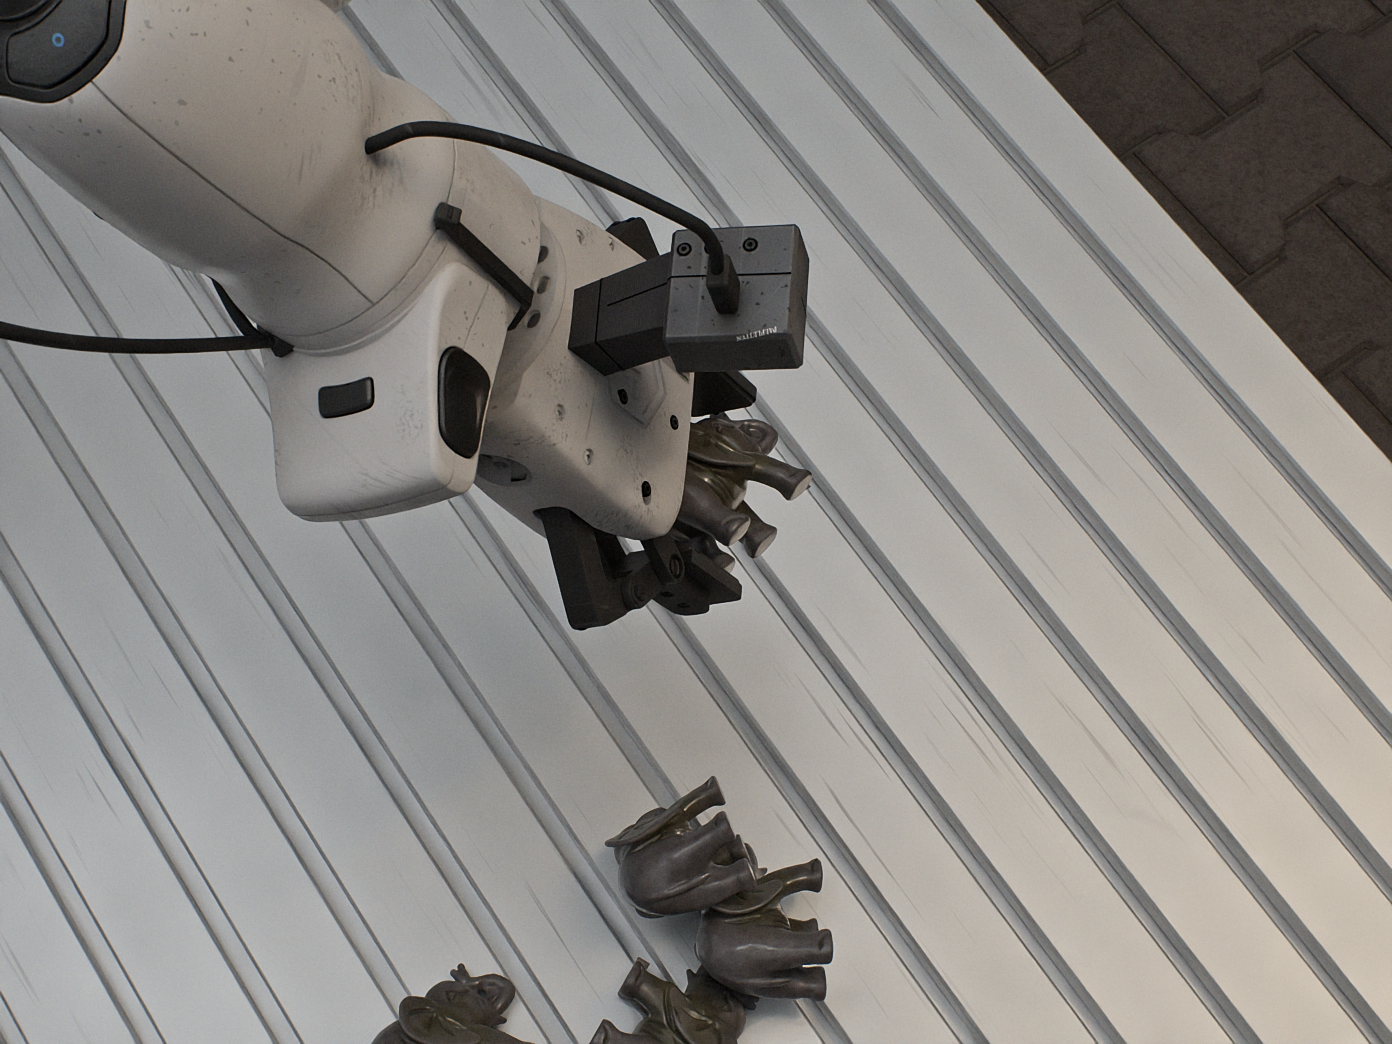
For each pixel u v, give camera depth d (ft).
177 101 1.808
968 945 2.988
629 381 2.392
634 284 2.262
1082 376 3.413
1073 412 3.341
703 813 3.065
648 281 2.250
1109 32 6.567
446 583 3.211
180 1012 2.940
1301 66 6.516
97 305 3.453
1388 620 3.198
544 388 2.253
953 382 3.362
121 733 3.108
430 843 3.083
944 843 3.049
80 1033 2.927
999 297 3.427
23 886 3.012
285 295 2.033
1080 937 2.994
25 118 1.808
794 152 3.546
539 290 2.268
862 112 3.616
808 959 2.823
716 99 3.584
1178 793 3.124
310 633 3.188
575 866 3.071
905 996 2.957
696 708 3.131
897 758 3.143
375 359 2.082
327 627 3.180
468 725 3.117
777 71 3.609
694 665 3.201
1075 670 3.203
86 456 3.295
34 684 3.138
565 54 3.620
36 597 3.239
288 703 3.129
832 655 3.172
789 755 3.102
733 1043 2.820
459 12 3.661
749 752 3.104
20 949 2.975
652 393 2.435
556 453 2.276
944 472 3.296
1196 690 3.149
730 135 3.554
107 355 3.370
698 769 3.092
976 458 3.306
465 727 3.116
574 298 2.314
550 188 3.507
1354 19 6.591
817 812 3.076
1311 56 6.531
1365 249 6.252
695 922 2.998
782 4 3.671
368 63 1.992
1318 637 3.196
